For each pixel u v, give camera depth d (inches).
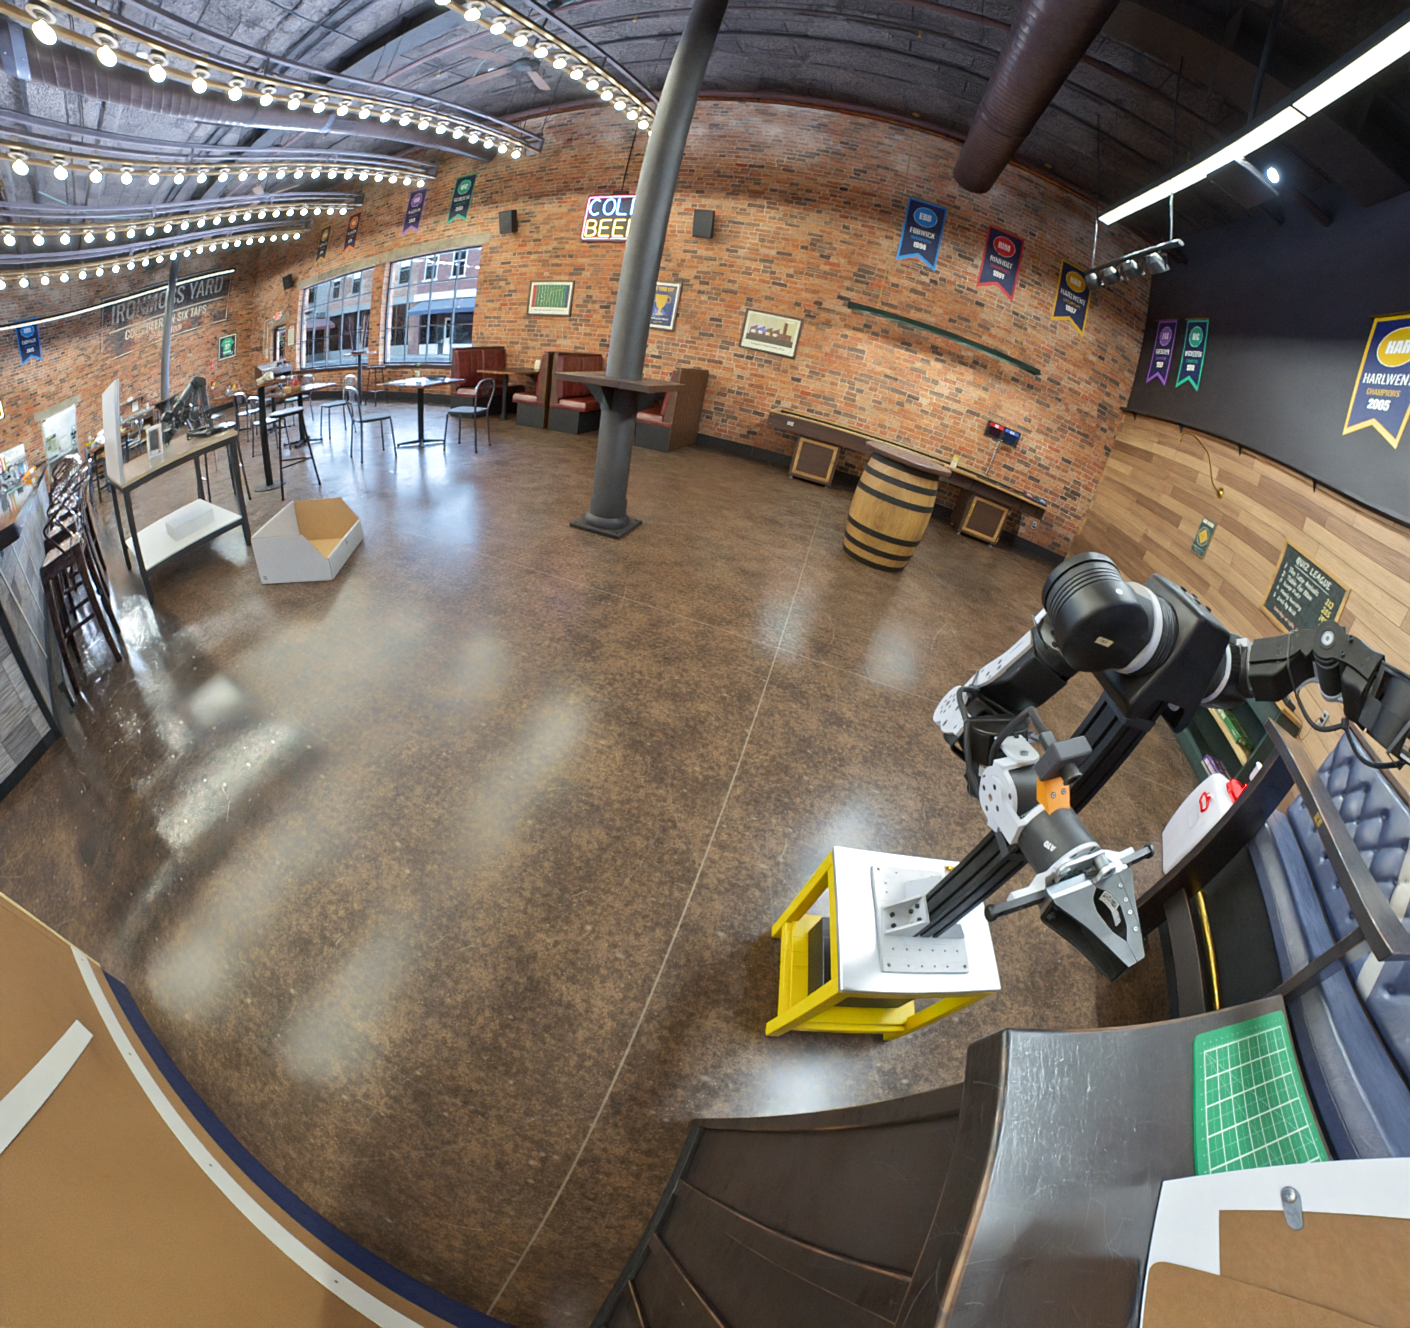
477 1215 17.10
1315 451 37.45
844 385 220.23
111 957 15.67
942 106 87.20
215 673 58.18
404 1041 30.09
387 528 111.25
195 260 158.31
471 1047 31.82
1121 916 8.67
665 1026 37.62
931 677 97.18
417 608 84.67
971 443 212.98
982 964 28.71
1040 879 10.87
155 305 144.85
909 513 129.27
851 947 29.74
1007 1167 3.86
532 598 94.47
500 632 83.32
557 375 100.35
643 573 111.59
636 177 180.70
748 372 231.91
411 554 101.60
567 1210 20.19
